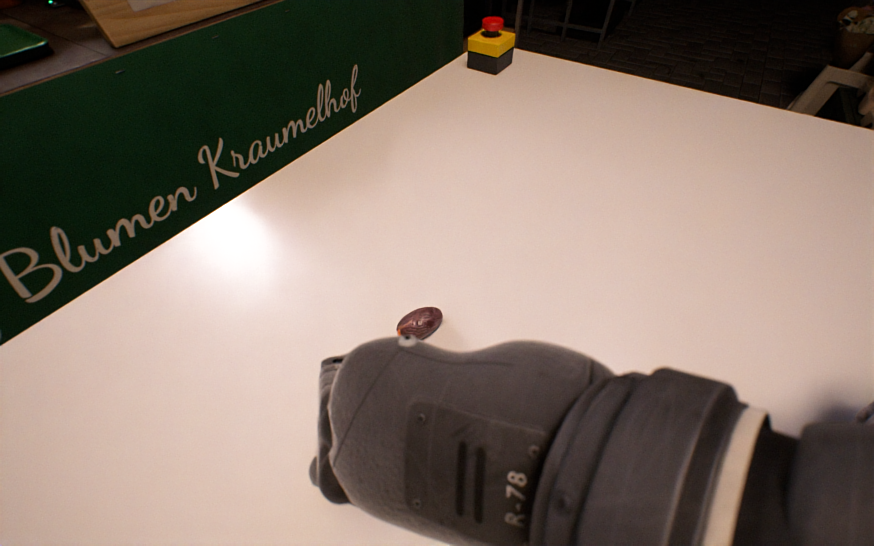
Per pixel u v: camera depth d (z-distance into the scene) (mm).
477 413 89
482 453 85
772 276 366
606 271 374
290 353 320
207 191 692
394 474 99
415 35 1008
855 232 403
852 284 358
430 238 408
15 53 472
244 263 389
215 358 319
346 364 113
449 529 93
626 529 54
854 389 292
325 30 763
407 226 421
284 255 395
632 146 519
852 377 298
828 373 300
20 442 277
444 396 94
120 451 271
